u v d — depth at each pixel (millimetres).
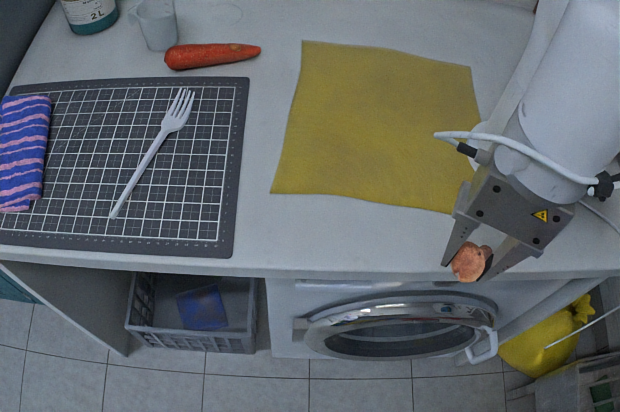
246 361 1359
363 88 688
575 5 188
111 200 578
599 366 1068
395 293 827
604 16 170
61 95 670
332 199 590
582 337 1397
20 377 1276
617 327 1257
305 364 1360
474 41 763
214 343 1246
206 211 574
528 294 817
